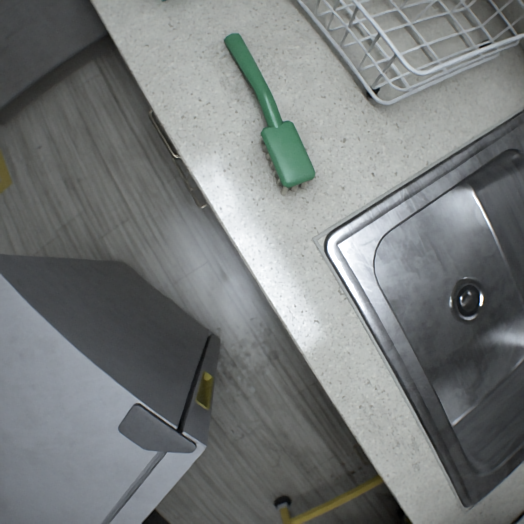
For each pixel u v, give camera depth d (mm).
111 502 463
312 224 441
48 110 1249
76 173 1269
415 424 457
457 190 648
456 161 461
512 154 495
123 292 920
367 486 1186
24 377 450
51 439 453
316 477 1372
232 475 1333
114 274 1014
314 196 441
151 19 417
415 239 636
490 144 471
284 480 1357
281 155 401
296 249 439
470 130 470
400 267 632
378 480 1191
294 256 438
